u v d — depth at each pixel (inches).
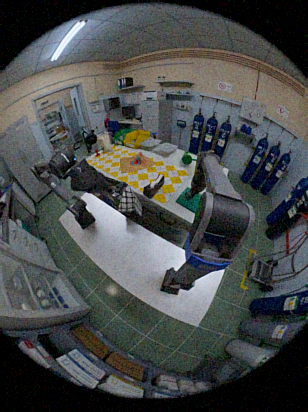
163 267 17.57
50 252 47.53
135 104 100.01
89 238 20.99
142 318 31.31
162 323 29.56
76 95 66.95
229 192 6.15
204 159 12.45
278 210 44.56
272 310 12.77
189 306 12.84
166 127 94.90
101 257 18.62
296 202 28.45
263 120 44.21
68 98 102.49
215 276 15.61
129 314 32.36
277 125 37.52
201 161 13.49
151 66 58.98
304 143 23.72
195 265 6.12
